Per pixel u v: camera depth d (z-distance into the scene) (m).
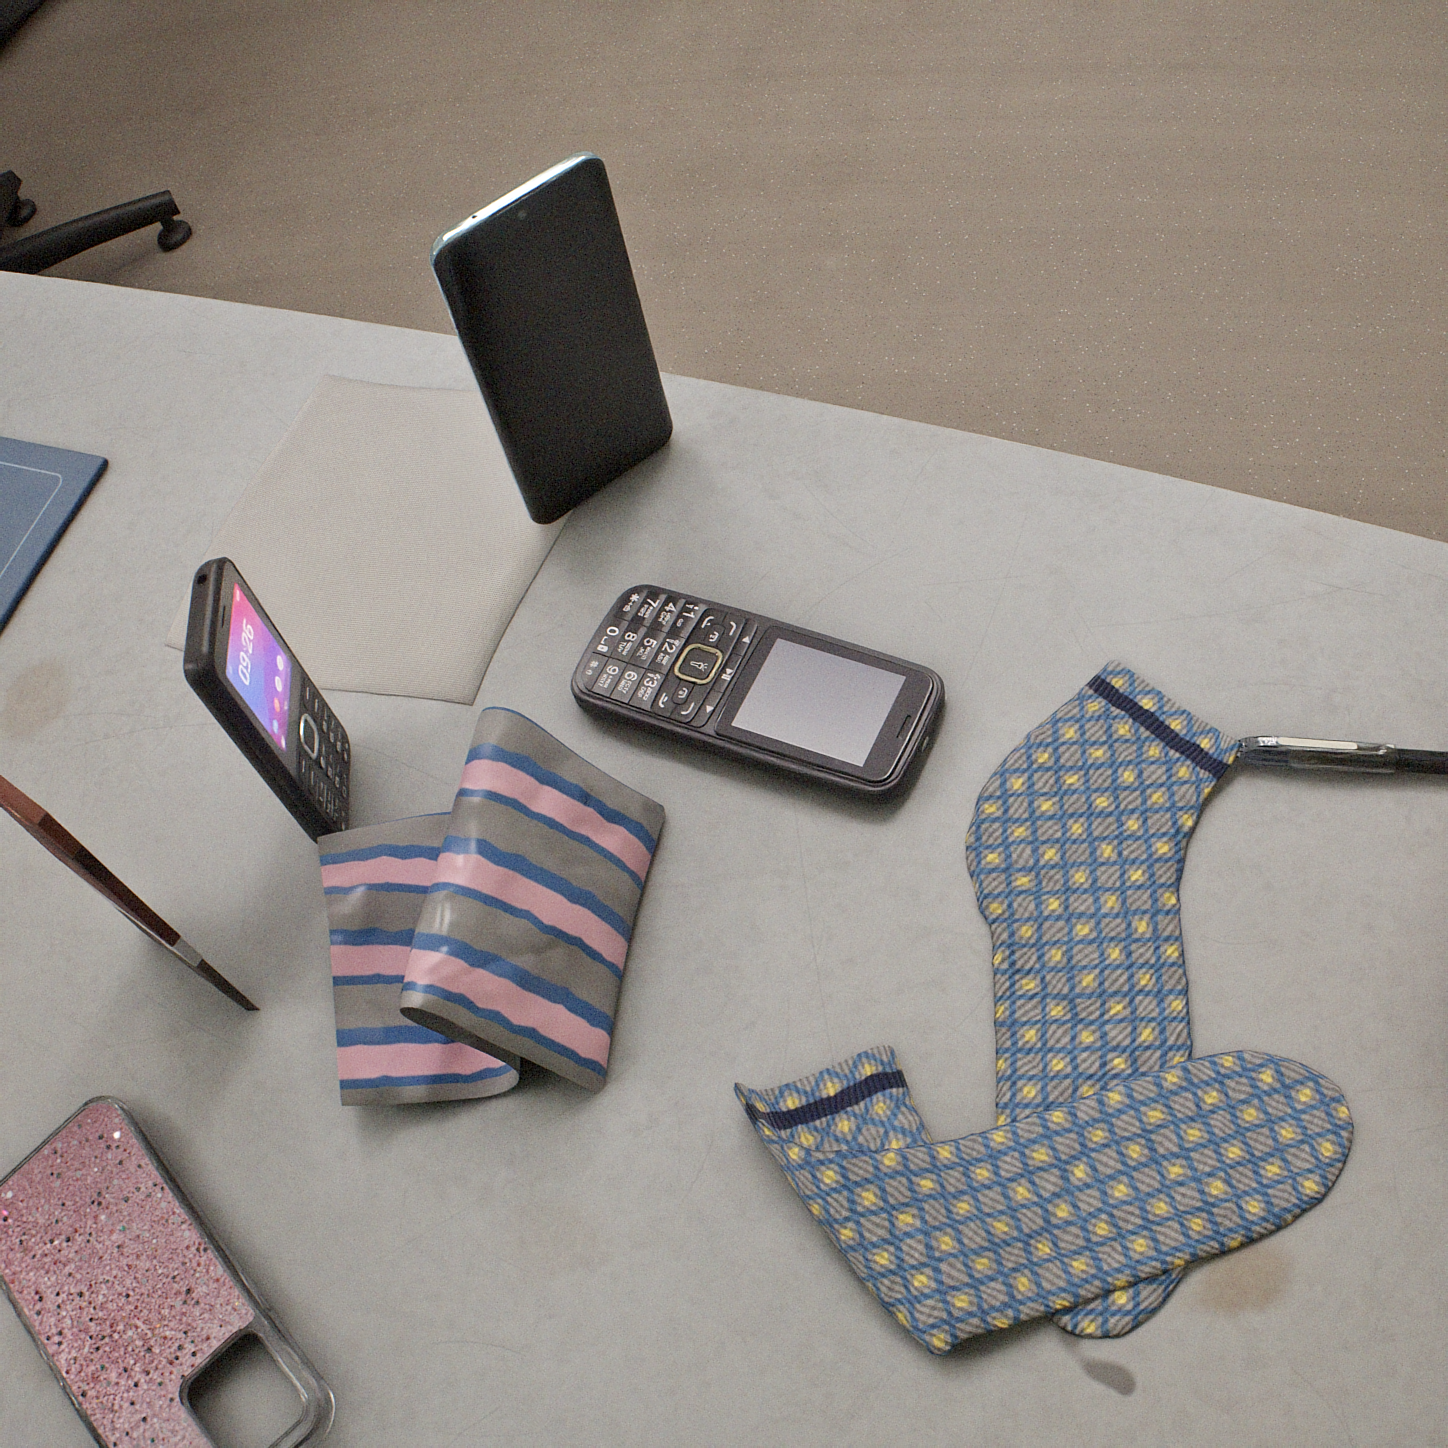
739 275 1.808
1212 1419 0.497
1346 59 1.990
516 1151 0.534
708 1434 0.494
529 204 0.526
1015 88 1.957
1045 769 0.594
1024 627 0.626
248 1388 0.495
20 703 0.615
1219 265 1.811
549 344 0.579
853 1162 0.508
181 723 0.609
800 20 2.030
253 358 0.697
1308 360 1.746
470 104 1.970
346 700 0.613
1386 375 1.738
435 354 0.694
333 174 1.917
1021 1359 0.506
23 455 0.670
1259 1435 0.495
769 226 1.845
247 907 0.573
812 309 1.782
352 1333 0.505
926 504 0.652
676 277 1.809
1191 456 1.685
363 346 0.698
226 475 0.666
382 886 0.551
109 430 0.681
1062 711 0.605
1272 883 0.578
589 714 0.609
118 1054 0.547
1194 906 0.575
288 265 1.842
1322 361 1.746
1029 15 2.029
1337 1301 0.514
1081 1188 0.523
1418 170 1.891
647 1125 0.539
